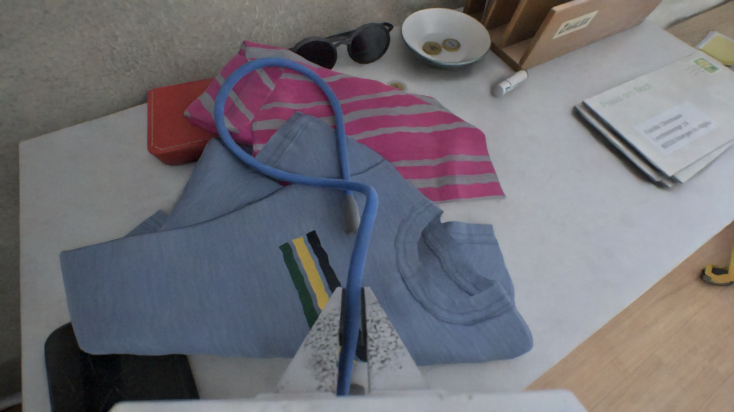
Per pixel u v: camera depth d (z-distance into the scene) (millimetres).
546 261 220
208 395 172
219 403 58
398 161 247
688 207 248
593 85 318
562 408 57
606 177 259
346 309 136
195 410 56
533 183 253
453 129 259
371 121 248
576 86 316
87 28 225
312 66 274
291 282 194
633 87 297
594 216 240
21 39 211
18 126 256
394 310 183
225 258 196
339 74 275
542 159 266
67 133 258
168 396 162
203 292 178
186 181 240
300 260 201
